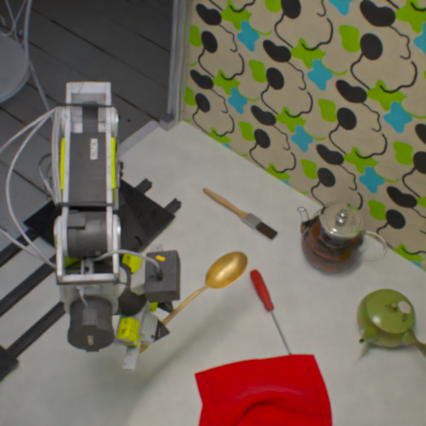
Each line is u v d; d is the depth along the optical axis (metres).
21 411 1.108
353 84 1.207
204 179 1.486
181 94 1.528
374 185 1.327
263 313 1.278
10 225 2.313
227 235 1.391
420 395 1.198
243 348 1.226
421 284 1.358
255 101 1.401
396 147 1.232
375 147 1.265
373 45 1.129
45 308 1.239
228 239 1.385
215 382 1.172
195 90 1.505
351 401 1.178
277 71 1.309
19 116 2.662
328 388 1.190
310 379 1.193
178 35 1.386
